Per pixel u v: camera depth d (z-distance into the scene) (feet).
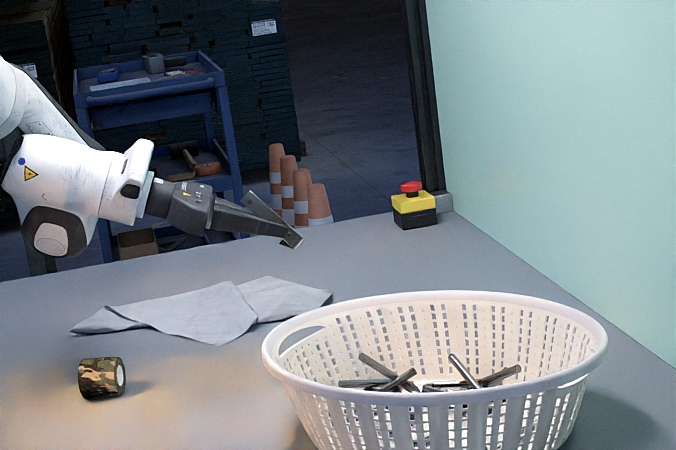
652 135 4.627
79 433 4.954
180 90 12.745
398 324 4.970
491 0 6.206
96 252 18.016
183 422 4.923
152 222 19.422
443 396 3.916
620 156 4.957
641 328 5.059
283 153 16.352
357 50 38.991
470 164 7.105
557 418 4.100
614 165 5.034
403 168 20.879
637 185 4.843
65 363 5.808
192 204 4.970
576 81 5.278
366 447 4.149
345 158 22.372
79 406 5.244
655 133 4.598
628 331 5.202
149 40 20.179
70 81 28.367
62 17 32.491
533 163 6.017
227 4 20.334
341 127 25.608
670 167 4.524
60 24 29.035
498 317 4.818
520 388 3.910
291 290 6.086
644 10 4.504
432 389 4.640
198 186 5.240
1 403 5.402
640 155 4.765
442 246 6.902
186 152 15.230
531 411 4.010
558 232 5.840
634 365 4.883
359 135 24.438
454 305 4.909
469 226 7.239
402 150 22.398
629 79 4.740
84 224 5.131
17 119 4.797
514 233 6.517
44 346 6.099
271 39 20.596
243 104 20.756
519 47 5.918
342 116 26.951
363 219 7.733
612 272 5.261
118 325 6.164
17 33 19.181
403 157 21.774
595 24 4.969
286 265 6.943
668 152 4.518
